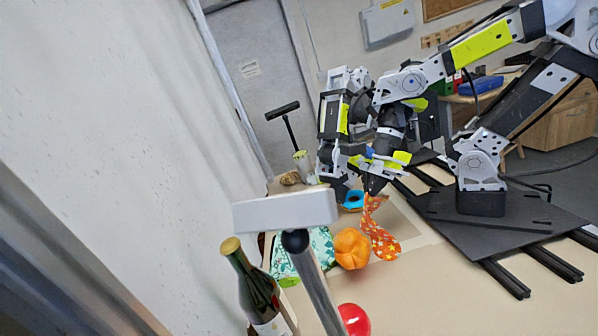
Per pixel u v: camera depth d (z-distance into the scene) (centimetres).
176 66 54.7
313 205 16.5
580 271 34.4
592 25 29.1
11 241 13.1
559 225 41.1
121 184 26.6
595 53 29.5
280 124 226.4
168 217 34.6
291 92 215.5
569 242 40.4
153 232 28.5
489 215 46.2
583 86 170.1
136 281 24.5
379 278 46.4
